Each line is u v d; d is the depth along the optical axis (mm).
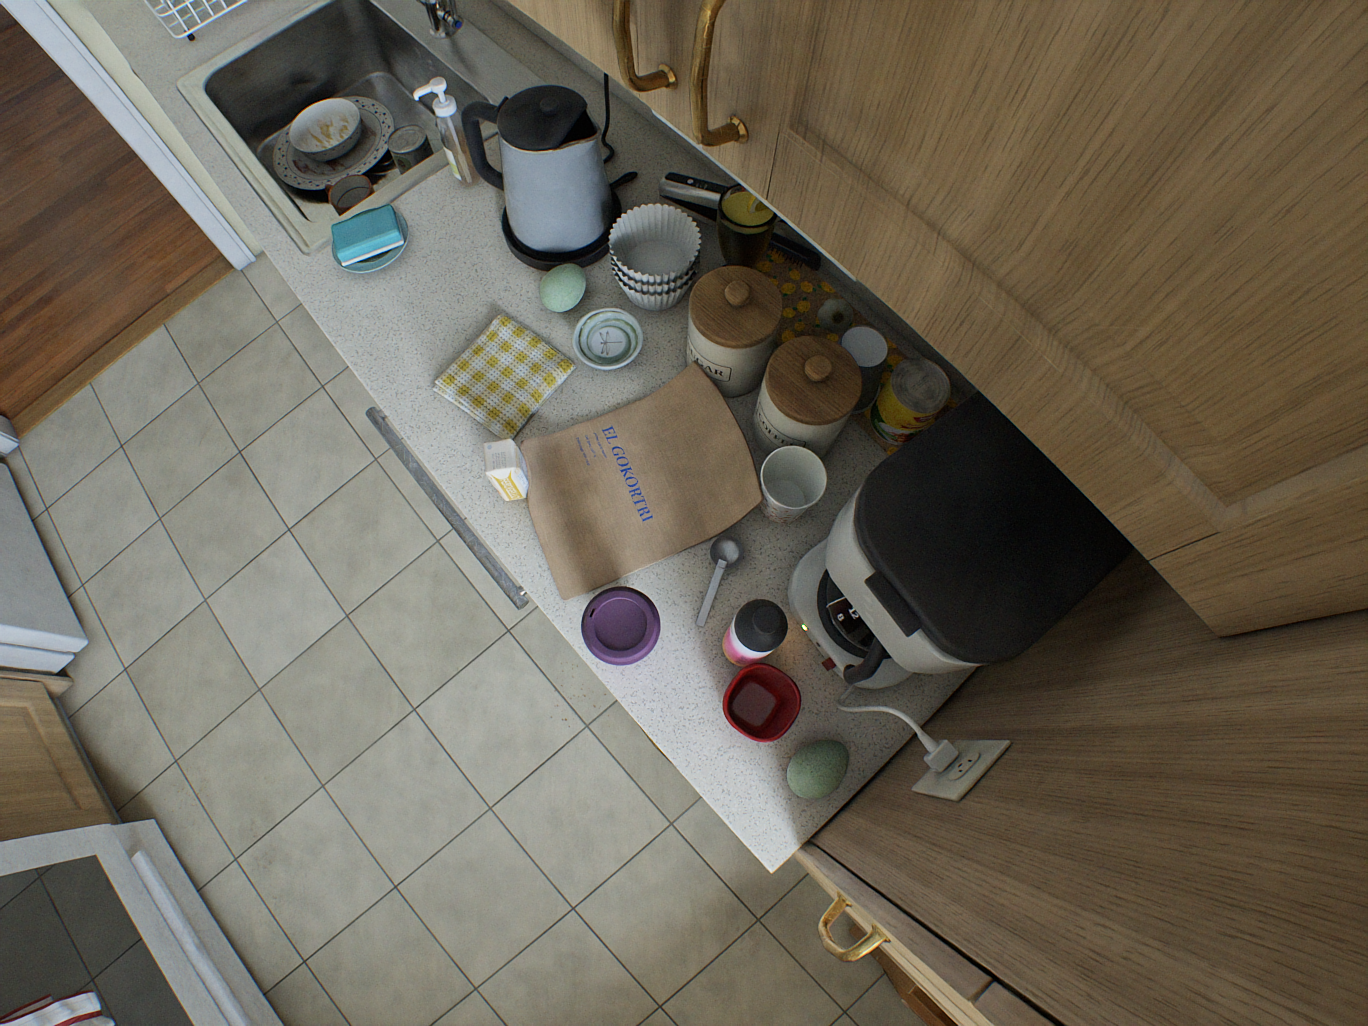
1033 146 300
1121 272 306
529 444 880
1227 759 310
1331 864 215
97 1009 992
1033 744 527
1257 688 335
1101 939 279
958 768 596
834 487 915
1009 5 260
